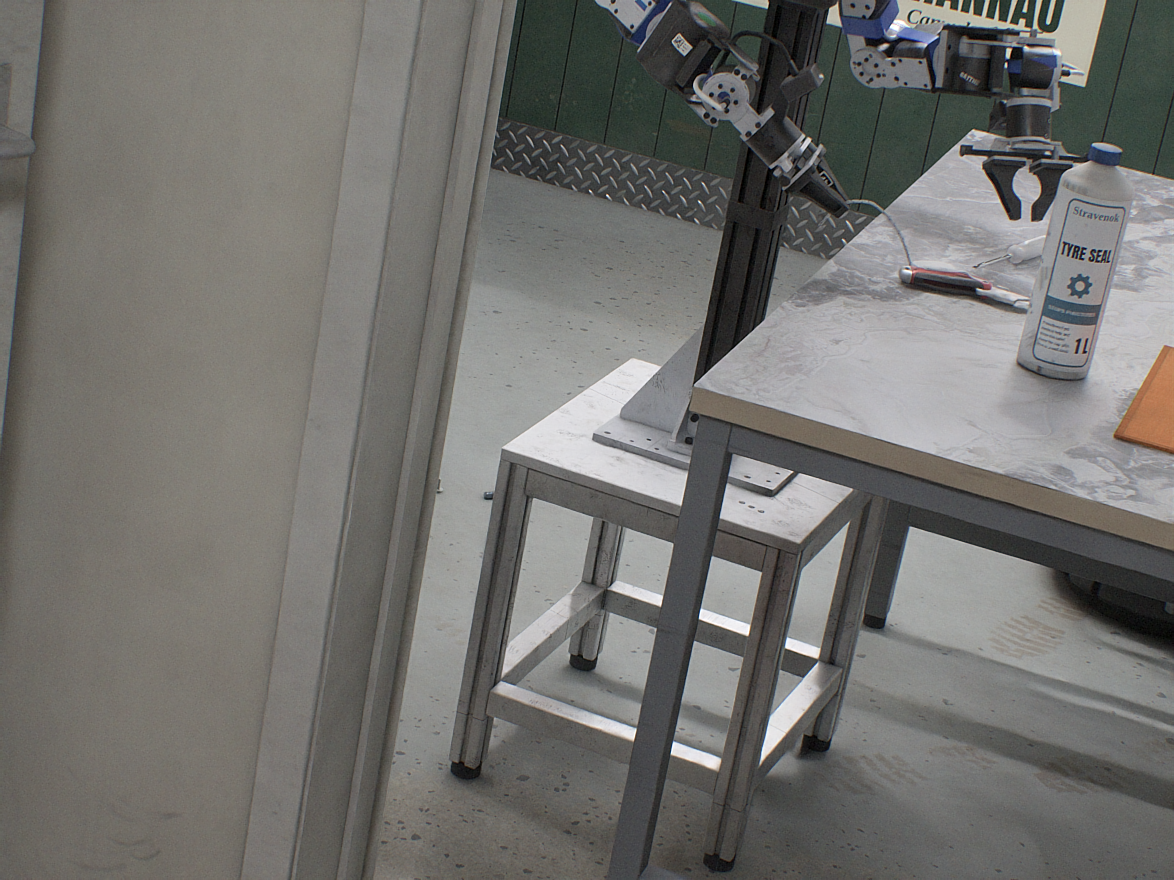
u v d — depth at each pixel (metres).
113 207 2.690
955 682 4.156
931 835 3.698
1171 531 2.695
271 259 2.648
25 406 2.797
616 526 3.886
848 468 2.803
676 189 6.136
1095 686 4.229
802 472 2.821
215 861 2.890
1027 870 3.654
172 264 2.687
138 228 2.688
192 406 2.729
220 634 2.800
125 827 2.916
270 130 2.606
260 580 2.764
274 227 2.636
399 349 2.703
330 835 2.932
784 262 5.989
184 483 2.760
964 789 3.838
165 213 2.673
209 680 2.822
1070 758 3.984
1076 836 3.766
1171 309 3.363
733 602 4.289
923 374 2.978
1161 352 3.183
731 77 3.178
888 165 5.957
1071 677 4.244
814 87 3.171
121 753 2.889
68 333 2.753
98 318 2.735
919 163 5.932
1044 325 3.020
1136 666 4.324
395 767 3.620
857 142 5.965
